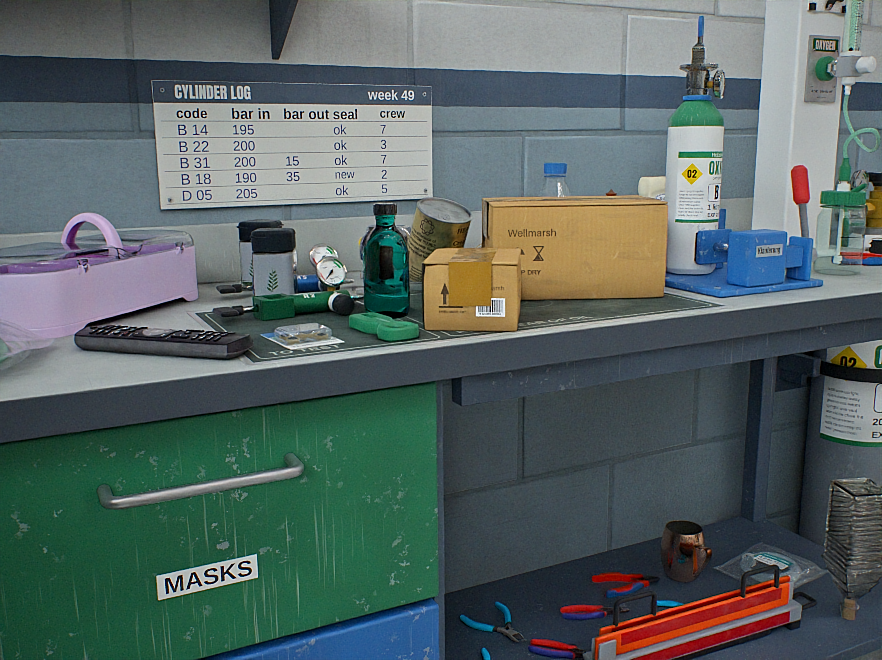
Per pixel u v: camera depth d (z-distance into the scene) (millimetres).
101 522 822
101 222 1084
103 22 1251
